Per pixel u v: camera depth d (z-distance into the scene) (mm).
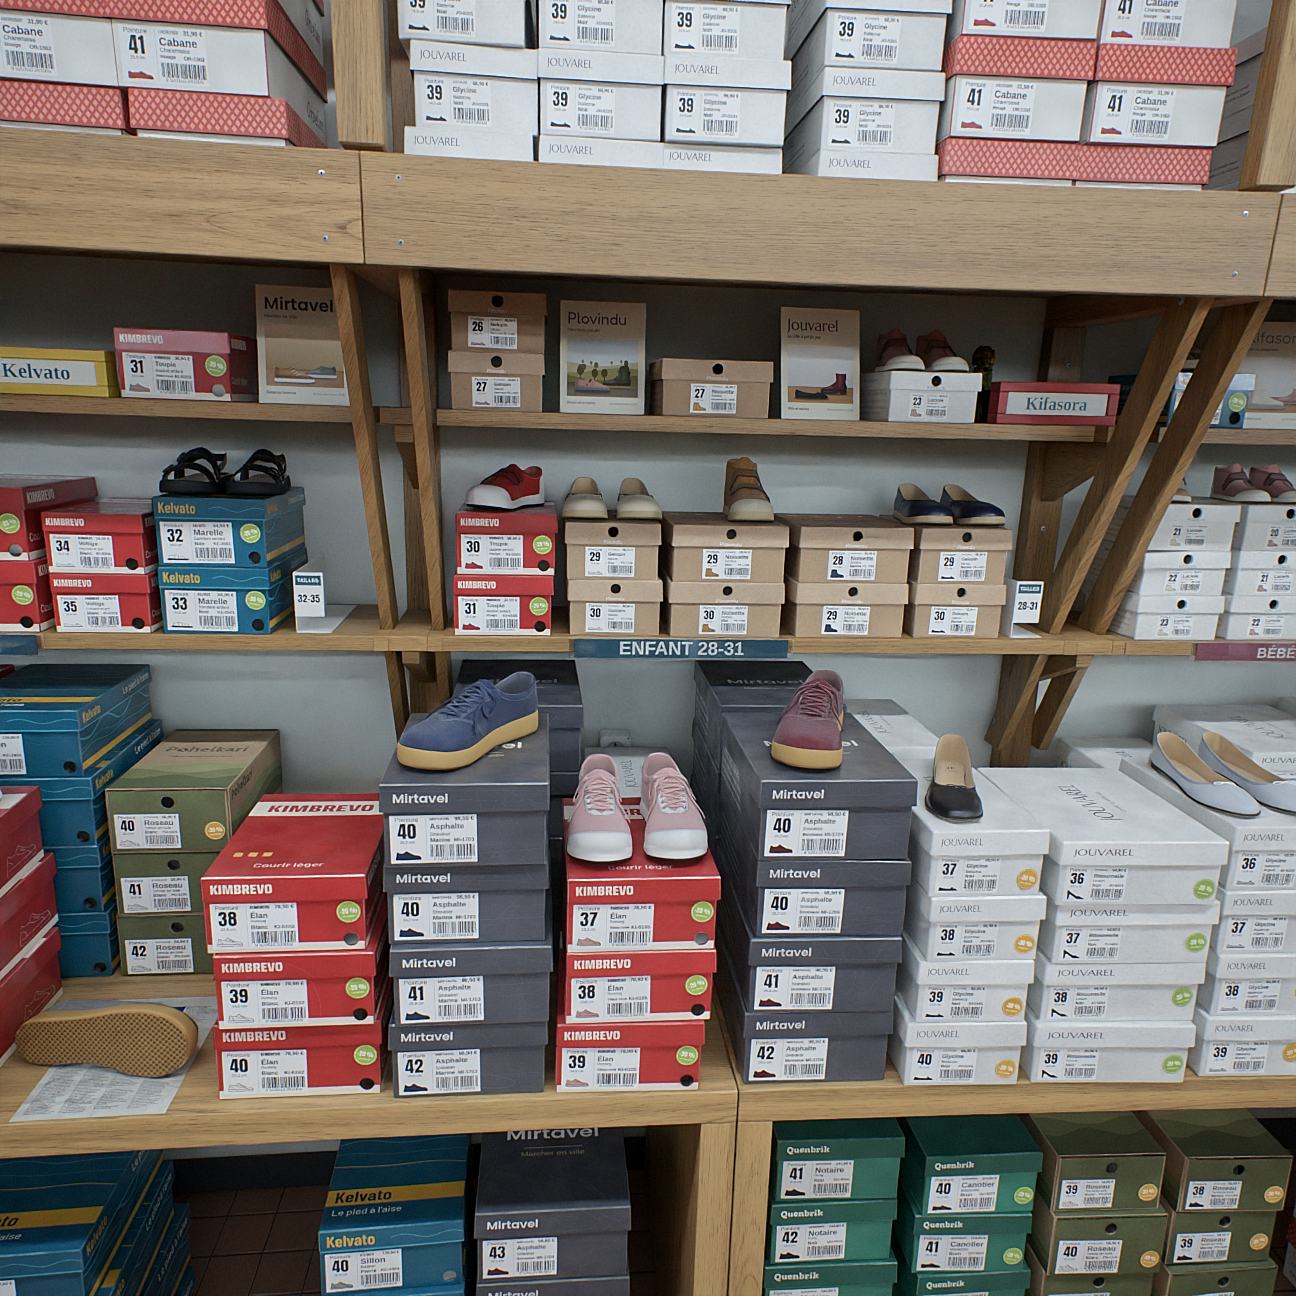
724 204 1401
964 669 2247
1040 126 1481
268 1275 2172
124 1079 1554
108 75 1366
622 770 1999
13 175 1317
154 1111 1487
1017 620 1936
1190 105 1495
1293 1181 2536
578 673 2168
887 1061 1642
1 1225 1630
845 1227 1738
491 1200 1665
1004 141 1486
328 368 1772
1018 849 1488
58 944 1738
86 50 1357
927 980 1532
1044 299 2063
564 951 1553
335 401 1777
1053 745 2312
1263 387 1952
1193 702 2317
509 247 1390
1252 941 1589
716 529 1822
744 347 2032
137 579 1749
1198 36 1485
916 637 1921
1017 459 2140
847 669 2222
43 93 1368
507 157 1437
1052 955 1550
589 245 1398
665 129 1452
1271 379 1951
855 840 1481
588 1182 1708
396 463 2026
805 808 1460
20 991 1618
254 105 1383
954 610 1911
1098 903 1519
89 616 1761
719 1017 1744
